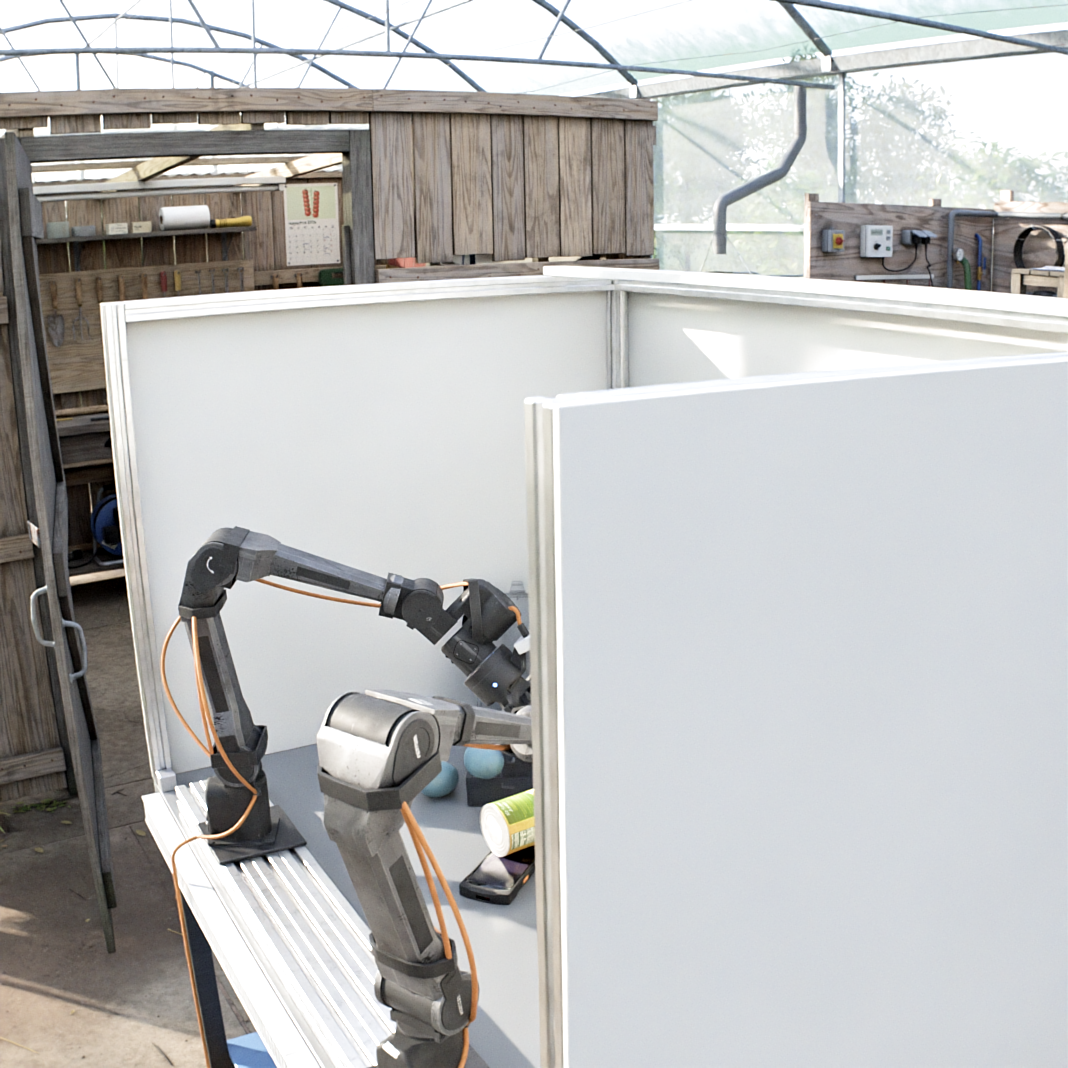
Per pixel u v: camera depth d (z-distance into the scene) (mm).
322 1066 1231
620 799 657
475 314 2033
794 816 732
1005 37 4801
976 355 1476
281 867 1571
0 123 3018
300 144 3490
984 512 761
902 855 798
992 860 858
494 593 1564
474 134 3788
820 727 725
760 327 1841
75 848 3219
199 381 1820
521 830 1623
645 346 2122
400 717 970
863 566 713
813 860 751
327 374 1924
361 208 3641
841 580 706
